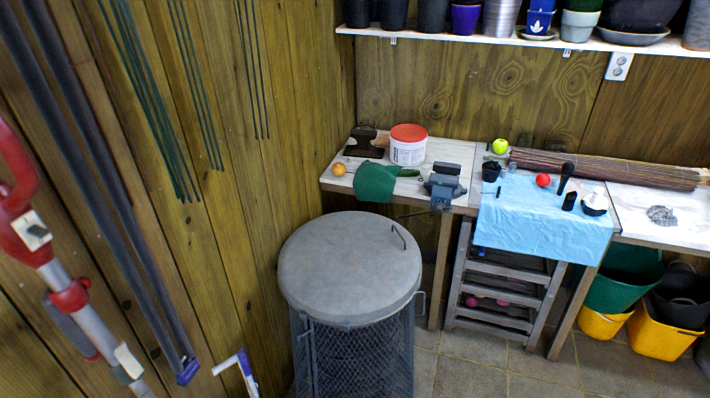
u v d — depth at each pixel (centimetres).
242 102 114.3
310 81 157.3
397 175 182.3
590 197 158.3
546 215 158.2
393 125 222.1
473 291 197.5
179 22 81.1
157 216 89.5
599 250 158.9
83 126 64.8
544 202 165.5
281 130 140.4
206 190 104.5
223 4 99.5
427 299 239.5
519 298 190.8
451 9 154.2
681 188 167.8
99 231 75.2
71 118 66.5
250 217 129.1
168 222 92.7
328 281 128.2
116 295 81.6
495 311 222.4
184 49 88.9
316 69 161.1
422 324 224.6
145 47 78.7
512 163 185.2
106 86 72.1
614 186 174.4
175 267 97.6
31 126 60.7
